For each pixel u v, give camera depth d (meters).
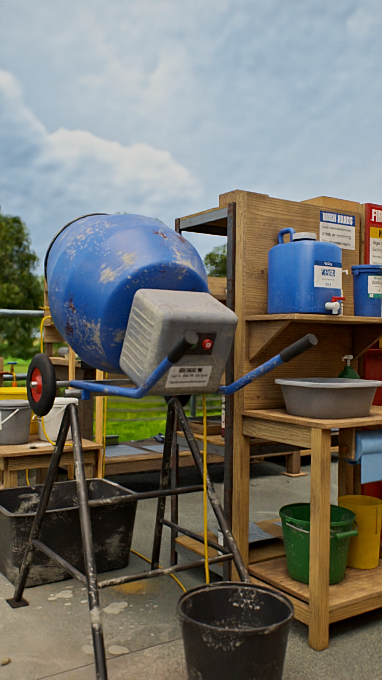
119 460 3.878
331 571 2.220
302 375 2.503
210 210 2.545
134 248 2.011
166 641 2.075
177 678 1.845
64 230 2.352
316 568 2.023
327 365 2.577
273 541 2.732
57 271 2.110
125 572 2.681
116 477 4.524
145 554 2.908
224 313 1.916
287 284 2.227
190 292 2.016
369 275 2.448
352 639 2.102
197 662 1.631
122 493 2.885
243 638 1.575
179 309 1.837
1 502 2.837
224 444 2.449
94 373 3.789
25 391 3.686
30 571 2.494
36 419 3.487
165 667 1.906
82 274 2.009
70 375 3.533
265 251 2.396
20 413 3.137
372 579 2.287
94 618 1.811
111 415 28.774
